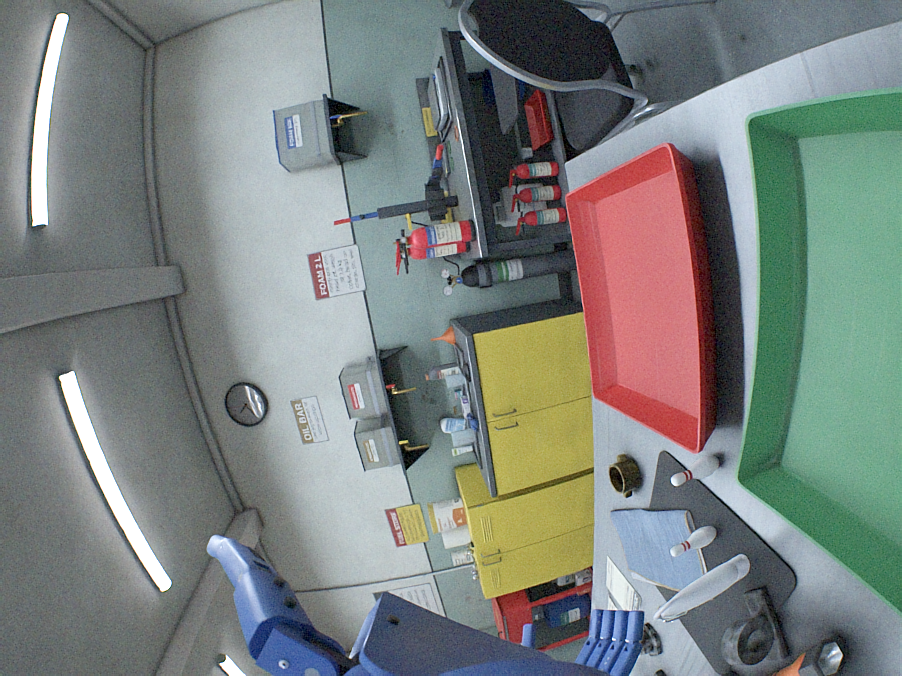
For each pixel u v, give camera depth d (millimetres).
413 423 2545
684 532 433
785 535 262
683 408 432
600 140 1188
